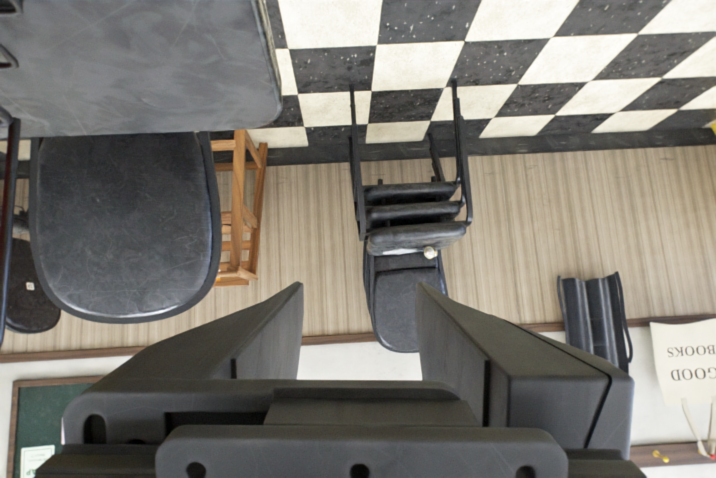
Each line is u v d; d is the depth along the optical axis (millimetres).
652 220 2289
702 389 2086
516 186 2311
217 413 67
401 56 1578
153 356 79
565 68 1717
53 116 381
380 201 1748
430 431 54
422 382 68
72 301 865
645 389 2150
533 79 1786
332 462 53
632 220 2287
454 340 98
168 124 408
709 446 2067
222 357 78
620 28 1487
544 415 71
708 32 1536
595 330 2137
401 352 2039
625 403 70
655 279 2237
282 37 1437
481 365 80
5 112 230
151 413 65
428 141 2347
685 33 1535
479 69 1691
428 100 1912
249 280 2069
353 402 65
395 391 66
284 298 123
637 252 2259
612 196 2308
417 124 2144
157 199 867
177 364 75
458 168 1740
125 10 261
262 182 2184
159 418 65
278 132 2146
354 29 1417
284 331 117
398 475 53
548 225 2278
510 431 54
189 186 871
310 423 59
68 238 857
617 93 1942
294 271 2223
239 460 53
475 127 2216
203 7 262
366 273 2060
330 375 2144
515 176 2320
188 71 326
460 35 1478
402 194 1707
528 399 70
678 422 2126
